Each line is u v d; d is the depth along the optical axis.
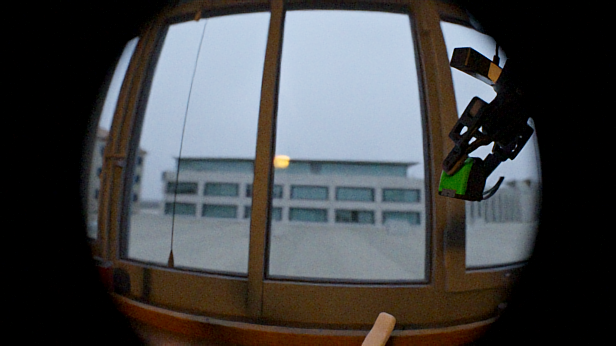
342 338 0.328
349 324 0.552
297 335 0.332
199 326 0.341
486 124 0.229
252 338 0.334
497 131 0.216
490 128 0.224
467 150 0.237
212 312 0.573
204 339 0.332
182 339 0.320
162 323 0.343
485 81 0.260
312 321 0.566
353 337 0.328
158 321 0.344
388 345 0.322
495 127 0.219
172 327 0.342
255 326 0.347
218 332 0.338
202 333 0.339
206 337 0.338
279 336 0.333
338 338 0.328
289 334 0.333
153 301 0.581
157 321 0.344
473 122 0.212
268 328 0.344
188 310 0.565
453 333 0.318
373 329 0.258
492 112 0.210
